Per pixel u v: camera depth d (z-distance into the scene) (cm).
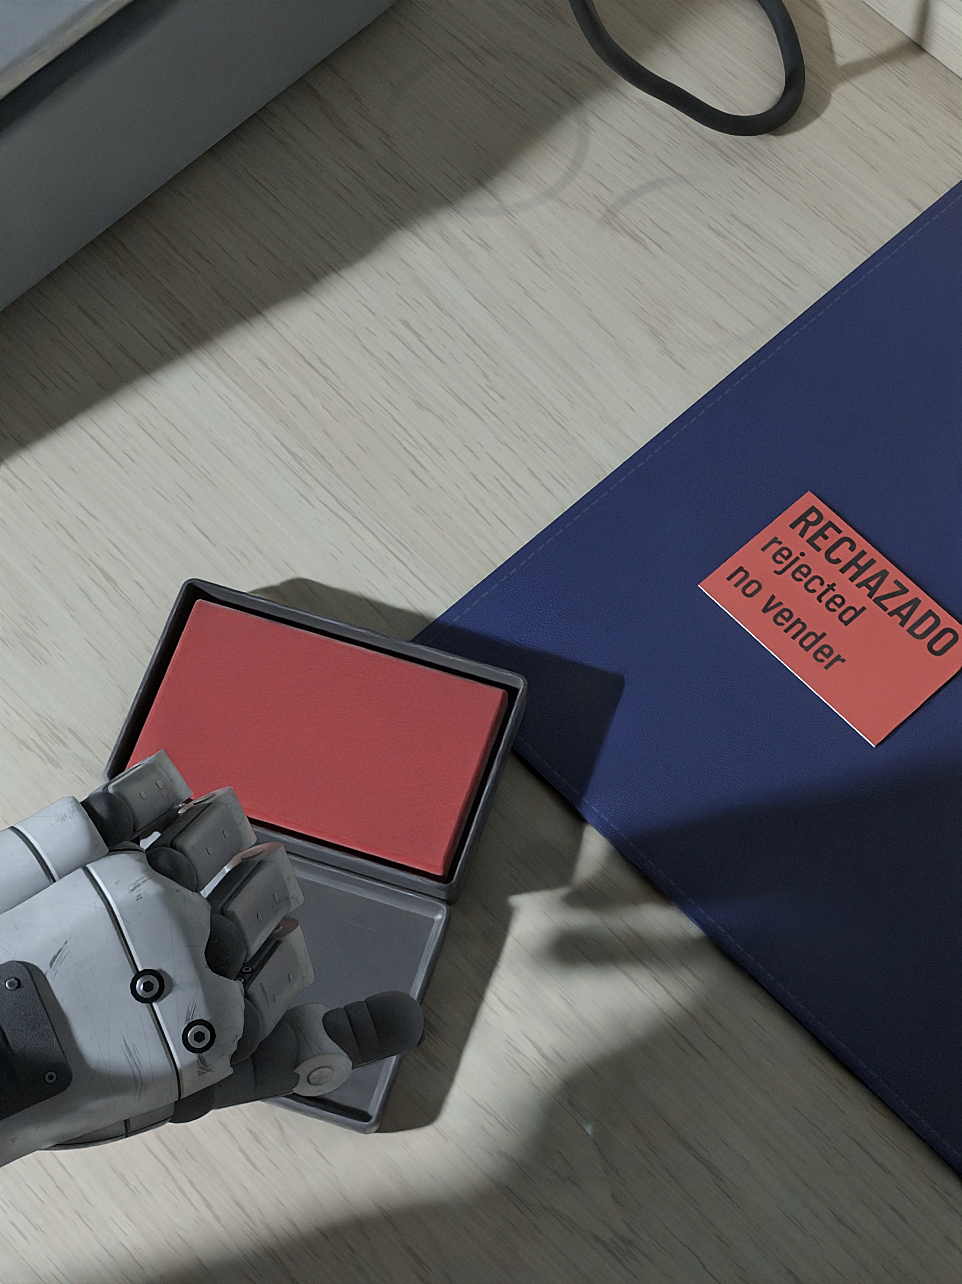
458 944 79.8
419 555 85.6
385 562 85.5
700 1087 78.1
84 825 64.6
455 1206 76.3
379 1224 76.0
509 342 89.3
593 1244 75.9
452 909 80.3
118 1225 75.8
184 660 81.9
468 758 80.7
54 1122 64.6
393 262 90.6
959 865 81.1
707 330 89.7
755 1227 76.3
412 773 80.4
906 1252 76.1
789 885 80.6
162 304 89.6
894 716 83.1
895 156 93.1
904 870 80.9
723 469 87.0
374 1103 77.1
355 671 81.9
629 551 85.6
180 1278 75.2
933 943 79.9
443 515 86.3
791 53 94.1
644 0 95.9
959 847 81.3
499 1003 79.0
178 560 85.3
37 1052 63.8
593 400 88.4
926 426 87.9
